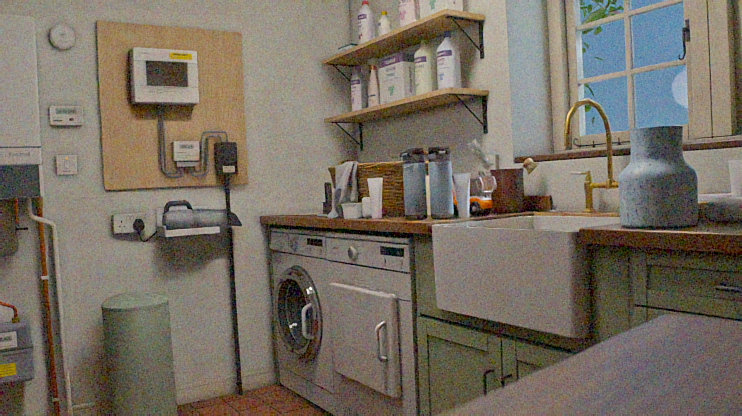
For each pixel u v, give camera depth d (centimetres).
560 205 230.0
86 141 273.8
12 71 230.4
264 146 322.2
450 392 199.2
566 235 151.6
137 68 274.7
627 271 141.9
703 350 46.4
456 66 257.4
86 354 275.1
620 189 143.6
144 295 264.2
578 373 42.9
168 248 295.4
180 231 281.3
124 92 280.9
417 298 213.8
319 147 340.1
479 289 180.6
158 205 292.5
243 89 313.2
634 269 138.1
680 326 54.2
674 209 134.2
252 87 317.8
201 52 300.6
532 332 168.9
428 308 208.8
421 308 212.2
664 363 43.8
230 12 310.2
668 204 134.2
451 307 192.3
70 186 270.5
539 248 159.5
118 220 279.1
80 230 273.1
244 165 314.3
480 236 178.4
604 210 213.3
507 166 252.2
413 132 305.1
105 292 279.5
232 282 308.1
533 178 240.6
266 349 324.6
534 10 255.5
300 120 333.4
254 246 320.1
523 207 232.8
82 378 274.2
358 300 237.6
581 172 213.6
